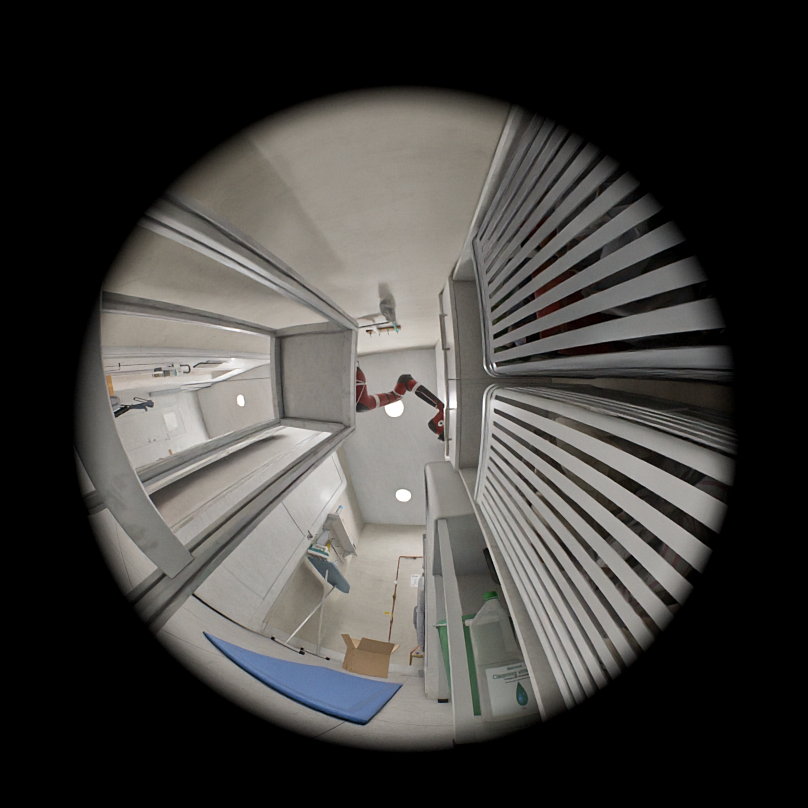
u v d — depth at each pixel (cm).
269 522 93.0
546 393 21.2
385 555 233.2
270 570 75.8
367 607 145.0
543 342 15.0
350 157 8.2
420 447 250.3
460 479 65.9
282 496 25.2
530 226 9.9
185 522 38.5
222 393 293.0
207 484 77.5
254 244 11.1
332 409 64.2
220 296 29.5
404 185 14.6
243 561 60.5
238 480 83.4
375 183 13.7
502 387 31.2
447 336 63.0
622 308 7.3
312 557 125.9
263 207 11.9
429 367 216.8
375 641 62.7
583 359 10.4
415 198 17.6
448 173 11.8
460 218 22.2
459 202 17.9
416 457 255.7
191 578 6.2
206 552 9.0
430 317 93.0
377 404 104.1
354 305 67.1
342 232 24.7
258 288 35.0
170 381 142.5
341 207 17.8
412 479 268.1
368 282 49.6
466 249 30.3
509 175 7.6
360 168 10.4
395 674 58.9
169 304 13.6
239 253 9.9
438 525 46.2
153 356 30.1
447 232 27.1
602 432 12.0
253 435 49.3
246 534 15.8
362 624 121.4
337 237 25.9
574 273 13.9
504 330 34.5
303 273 36.2
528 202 8.1
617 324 6.0
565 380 45.6
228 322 32.1
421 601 58.7
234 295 32.6
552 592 10.1
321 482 174.2
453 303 49.5
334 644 91.9
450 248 33.2
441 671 21.2
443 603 51.9
